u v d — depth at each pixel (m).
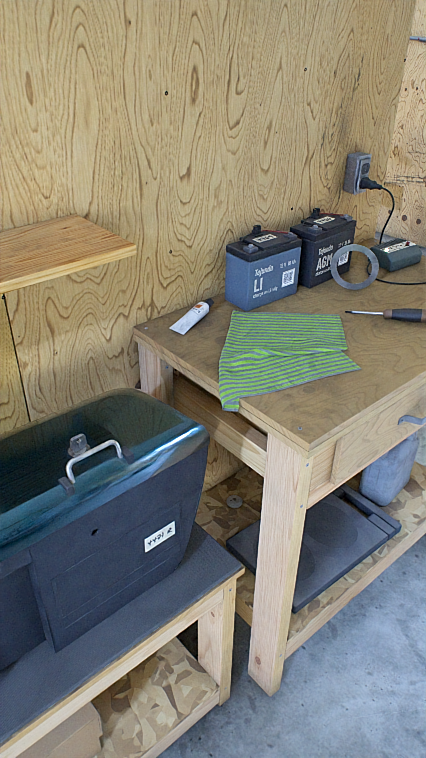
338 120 1.526
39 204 1.086
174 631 1.189
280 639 1.412
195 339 1.320
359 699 1.553
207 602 1.229
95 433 1.011
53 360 1.262
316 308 1.454
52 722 1.039
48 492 0.895
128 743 1.362
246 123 1.327
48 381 1.278
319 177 1.575
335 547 1.653
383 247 1.654
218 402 1.391
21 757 1.180
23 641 1.029
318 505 1.784
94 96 1.065
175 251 1.354
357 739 1.471
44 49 0.973
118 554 1.046
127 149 1.157
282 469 1.133
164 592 1.179
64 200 1.116
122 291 1.303
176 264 1.374
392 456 1.742
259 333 1.342
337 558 1.622
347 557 1.625
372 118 1.613
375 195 1.783
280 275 1.450
